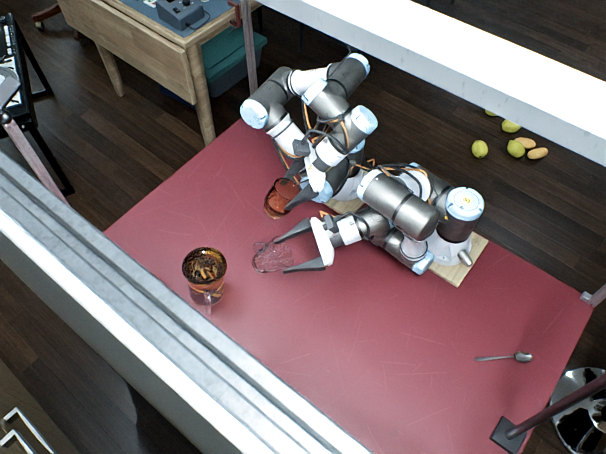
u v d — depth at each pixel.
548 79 0.229
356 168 1.357
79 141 2.577
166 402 0.311
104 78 2.855
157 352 0.174
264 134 1.603
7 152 2.537
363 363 1.180
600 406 1.762
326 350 1.199
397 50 0.250
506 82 0.228
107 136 2.596
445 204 1.194
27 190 0.215
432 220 0.994
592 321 2.001
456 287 1.291
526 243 2.211
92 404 1.830
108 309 0.183
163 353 0.174
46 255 0.196
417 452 1.069
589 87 0.226
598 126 0.212
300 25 2.816
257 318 1.246
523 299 1.271
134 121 2.656
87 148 2.549
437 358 1.186
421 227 0.992
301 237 1.381
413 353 1.193
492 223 2.273
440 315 1.248
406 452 1.069
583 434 1.735
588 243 2.209
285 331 1.226
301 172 1.249
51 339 1.972
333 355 1.192
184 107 2.714
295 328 1.231
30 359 1.926
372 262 1.335
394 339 1.213
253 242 1.372
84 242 0.201
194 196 1.463
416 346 1.203
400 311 1.254
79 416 1.806
